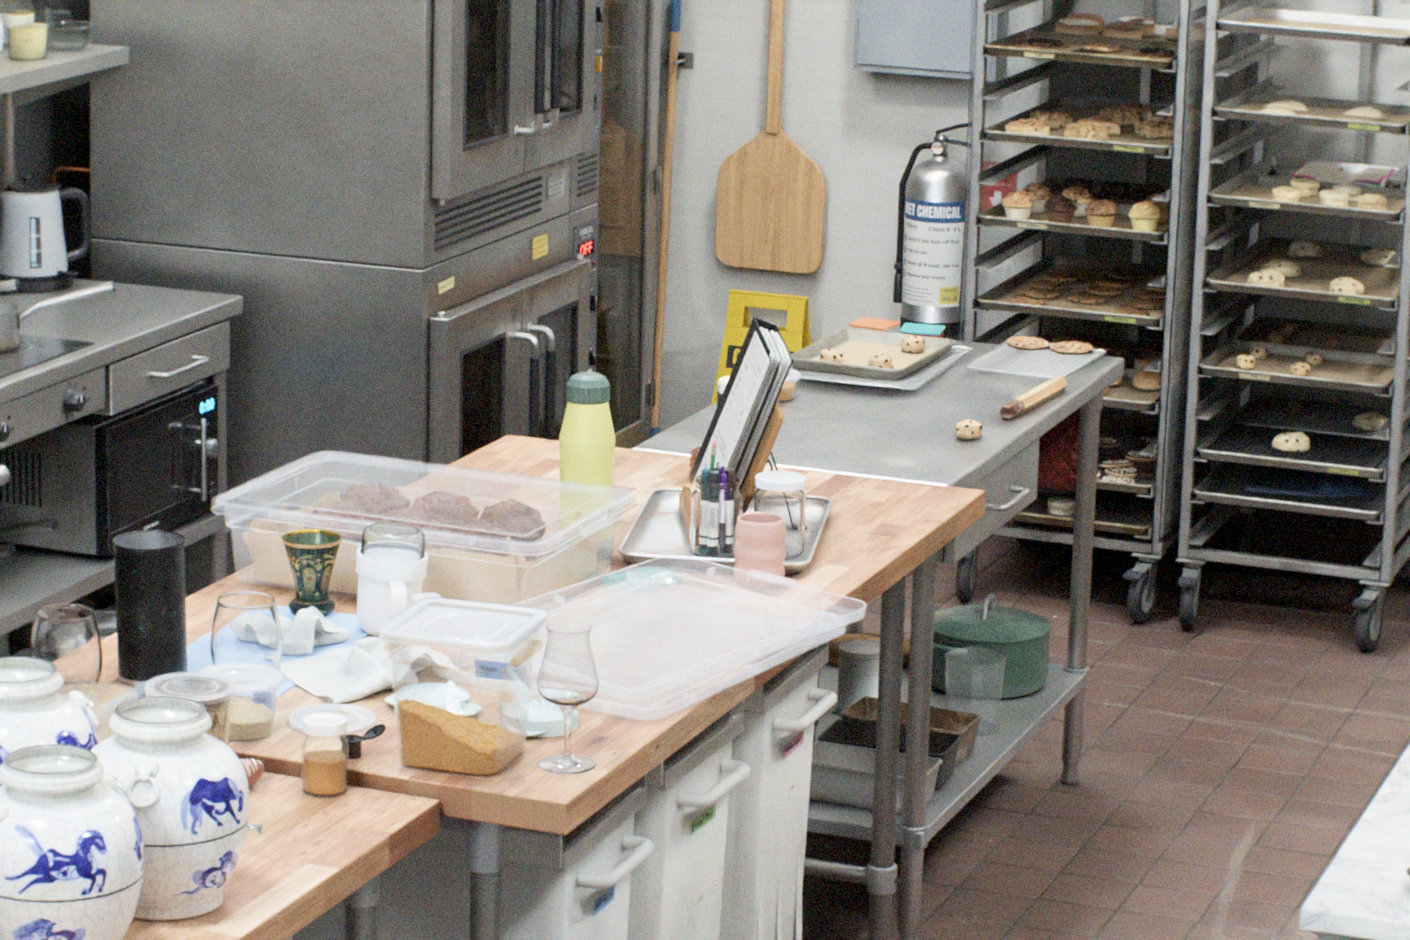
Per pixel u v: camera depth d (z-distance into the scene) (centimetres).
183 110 807.3
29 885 412.1
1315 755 799.0
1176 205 872.4
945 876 720.5
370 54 788.0
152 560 516.1
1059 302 902.7
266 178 803.5
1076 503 762.8
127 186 816.5
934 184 944.1
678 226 992.4
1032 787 774.5
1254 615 905.3
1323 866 730.6
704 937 595.1
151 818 431.0
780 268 977.4
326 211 799.9
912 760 668.7
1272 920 700.1
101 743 440.2
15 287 705.7
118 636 521.5
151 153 812.5
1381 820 481.3
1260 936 691.8
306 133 797.6
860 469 660.4
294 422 814.0
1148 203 882.0
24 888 412.3
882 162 967.7
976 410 708.4
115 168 816.7
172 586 518.5
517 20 814.7
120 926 419.9
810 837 741.0
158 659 519.8
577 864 537.2
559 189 859.2
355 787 487.8
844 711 715.1
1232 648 877.3
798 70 970.5
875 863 658.3
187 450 789.7
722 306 992.8
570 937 538.5
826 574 588.3
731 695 532.7
